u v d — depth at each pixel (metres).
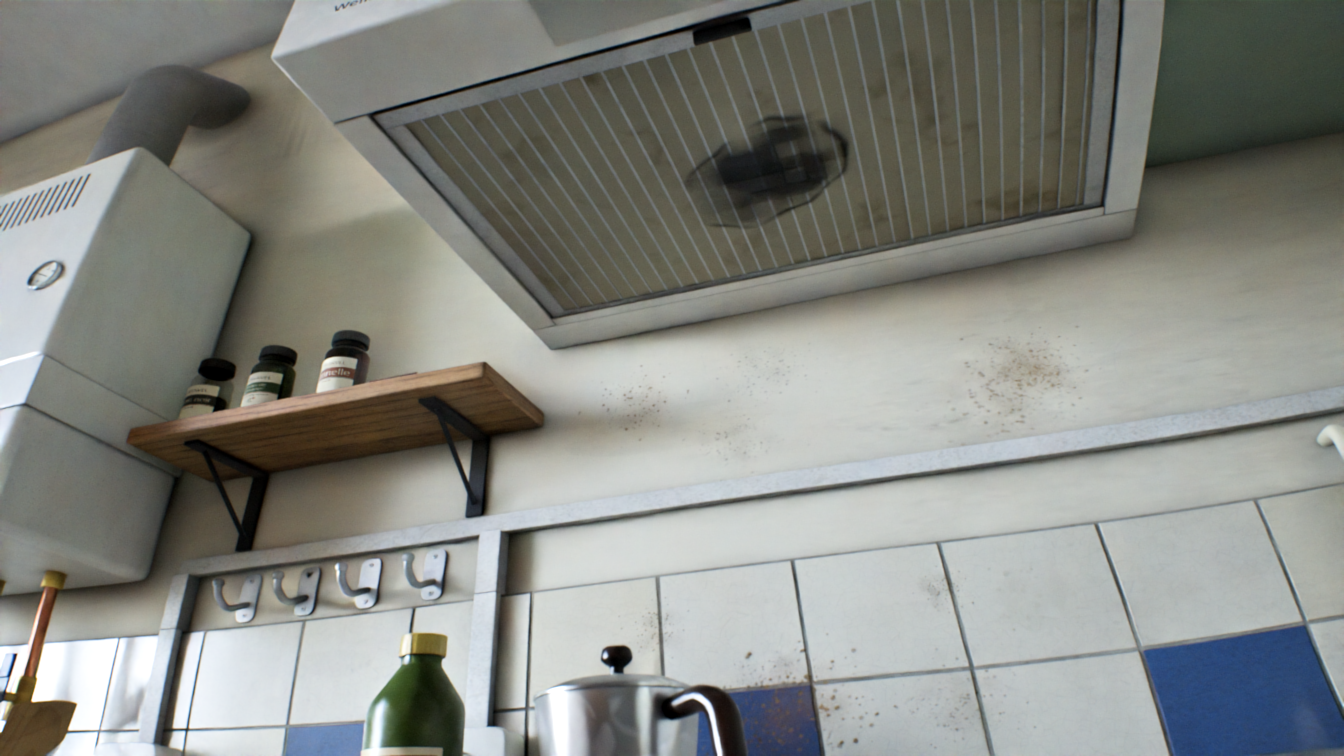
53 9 1.542
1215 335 0.760
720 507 0.805
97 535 0.899
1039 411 0.768
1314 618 0.601
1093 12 0.606
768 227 0.809
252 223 1.307
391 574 0.870
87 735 0.854
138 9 1.561
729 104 0.673
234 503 0.988
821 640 0.702
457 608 0.817
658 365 0.924
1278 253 0.785
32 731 0.681
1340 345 0.718
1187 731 0.586
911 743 0.639
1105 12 0.603
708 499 0.800
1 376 0.894
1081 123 0.707
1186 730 0.587
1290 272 0.771
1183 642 0.623
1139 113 0.692
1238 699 0.587
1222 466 0.694
